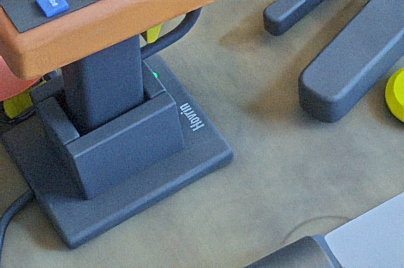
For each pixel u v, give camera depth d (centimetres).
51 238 65.8
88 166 62.9
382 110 68.9
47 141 68.4
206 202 66.2
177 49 73.5
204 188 66.8
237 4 75.3
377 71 68.2
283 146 68.0
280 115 69.4
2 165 69.3
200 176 66.6
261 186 66.5
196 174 66.2
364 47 67.8
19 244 65.8
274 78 71.2
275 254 30.3
